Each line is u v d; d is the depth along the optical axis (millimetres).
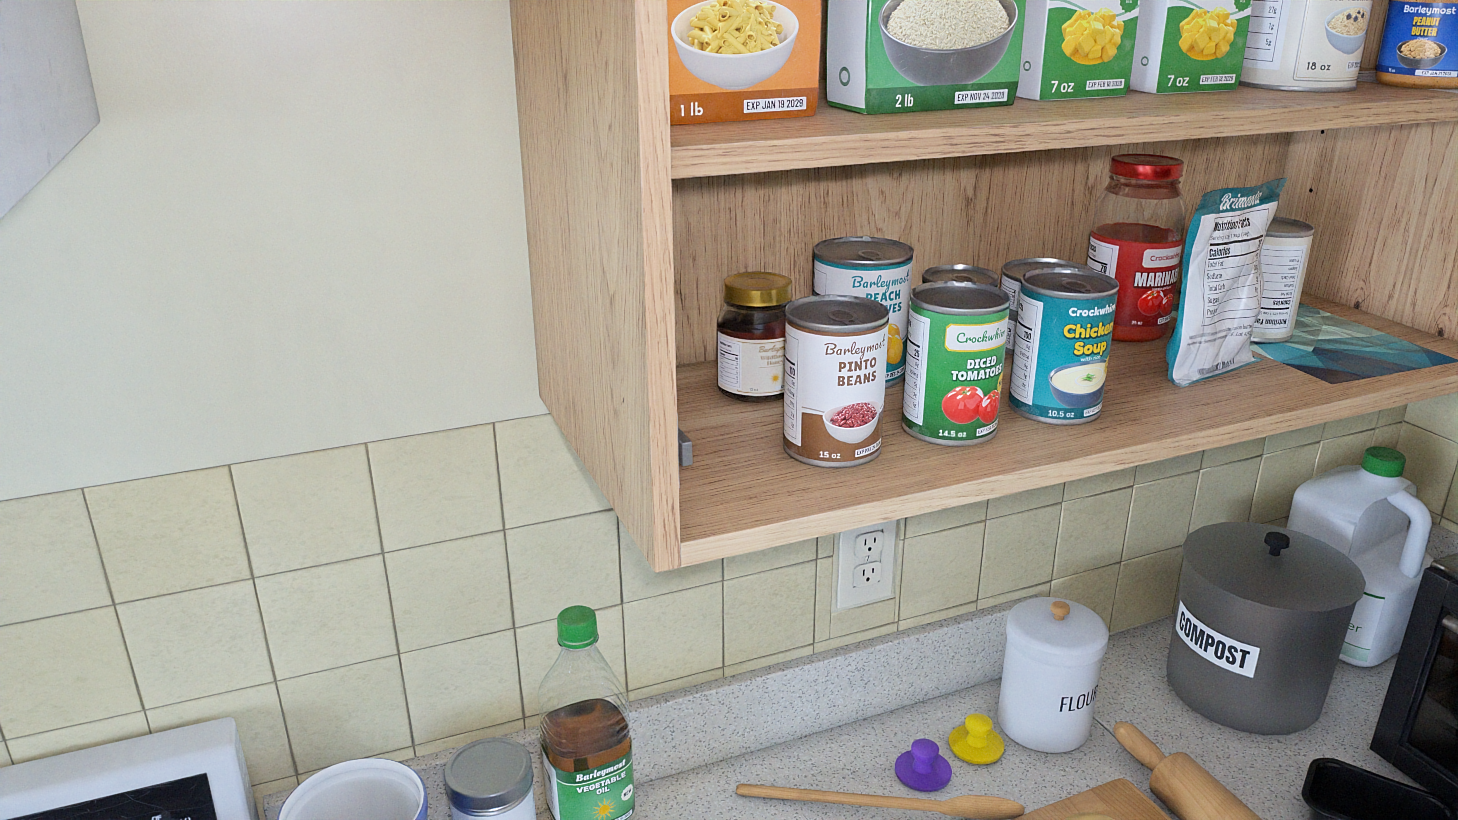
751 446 805
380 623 964
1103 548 1313
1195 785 1052
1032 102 771
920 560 1198
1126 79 801
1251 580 1158
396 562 949
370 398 888
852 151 632
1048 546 1272
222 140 774
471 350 907
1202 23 812
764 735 1178
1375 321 1079
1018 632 1151
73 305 774
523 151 848
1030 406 845
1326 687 1192
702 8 643
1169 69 817
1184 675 1243
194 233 789
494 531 978
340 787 936
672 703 1110
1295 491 1341
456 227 864
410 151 829
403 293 867
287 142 792
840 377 742
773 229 955
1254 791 1114
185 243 789
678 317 950
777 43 670
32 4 570
